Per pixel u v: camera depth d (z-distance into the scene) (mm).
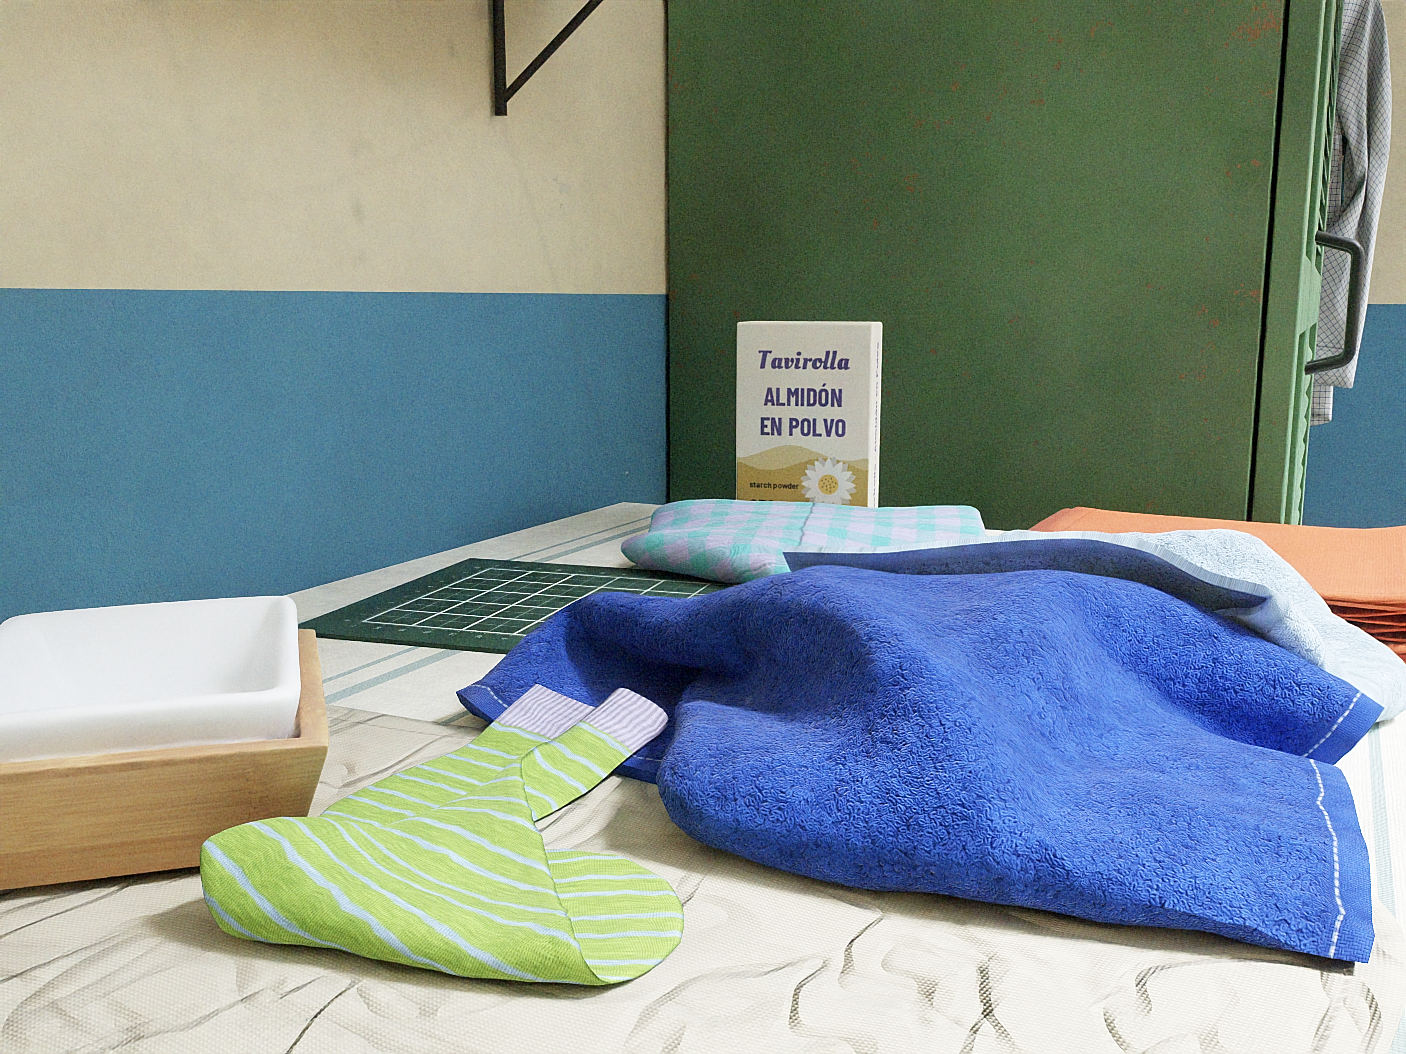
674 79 1049
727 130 1036
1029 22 924
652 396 1078
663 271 1079
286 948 297
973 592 412
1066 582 408
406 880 309
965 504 999
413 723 457
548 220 918
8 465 556
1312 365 1180
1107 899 299
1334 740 386
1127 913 299
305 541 723
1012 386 969
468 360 846
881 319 1005
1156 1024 267
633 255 1031
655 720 415
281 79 680
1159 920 298
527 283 900
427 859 327
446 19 799
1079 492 960
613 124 988
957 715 332
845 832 319
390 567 731
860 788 325
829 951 297
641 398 1061
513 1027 264
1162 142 899
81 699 401
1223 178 886
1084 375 946
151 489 625
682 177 1059
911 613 383
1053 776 334
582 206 957
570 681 458
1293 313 883
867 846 316
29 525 568
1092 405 946
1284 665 396
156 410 624
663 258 1077
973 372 980
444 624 592
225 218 654
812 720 362
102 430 598
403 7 762
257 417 683
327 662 538
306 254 706
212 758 318
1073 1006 274
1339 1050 257
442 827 342
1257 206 879
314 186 708
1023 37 928
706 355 1074
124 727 316
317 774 330
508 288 880
